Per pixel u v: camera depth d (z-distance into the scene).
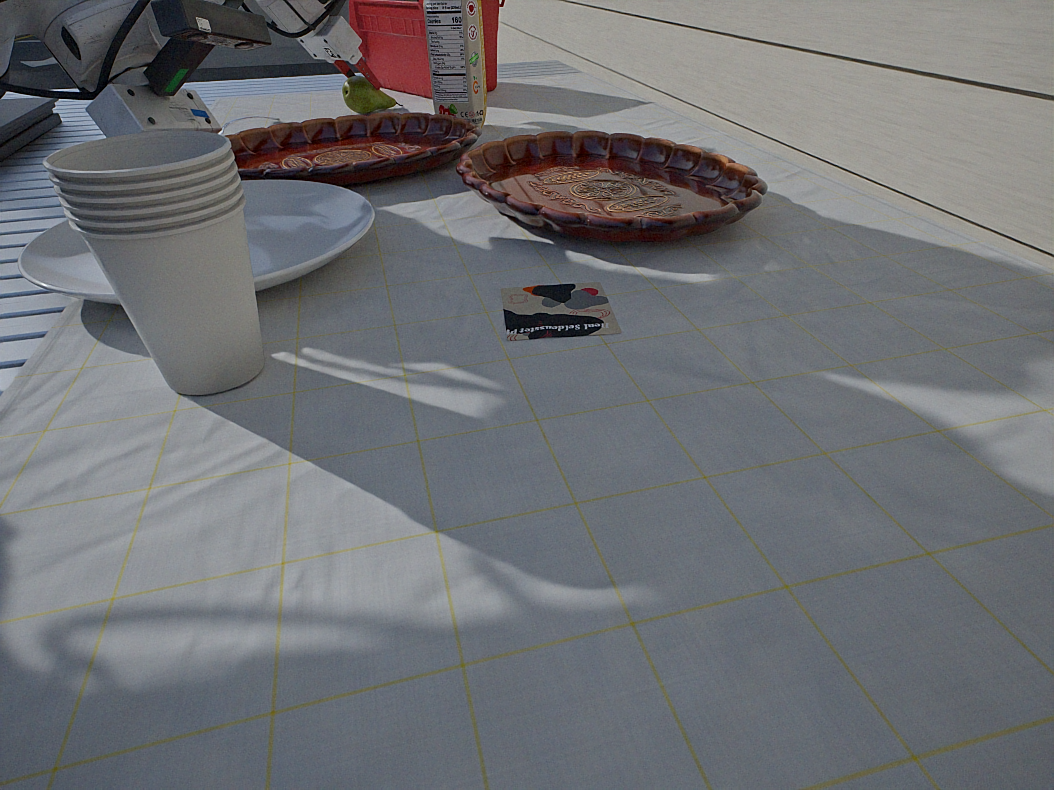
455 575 0.290
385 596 0.282
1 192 0.797
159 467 0.358
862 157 1.010
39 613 0.281
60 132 1.075
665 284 0.534
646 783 0.216
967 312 0.478
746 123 1.302
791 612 0.270
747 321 0.477
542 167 0.791
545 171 0.774
